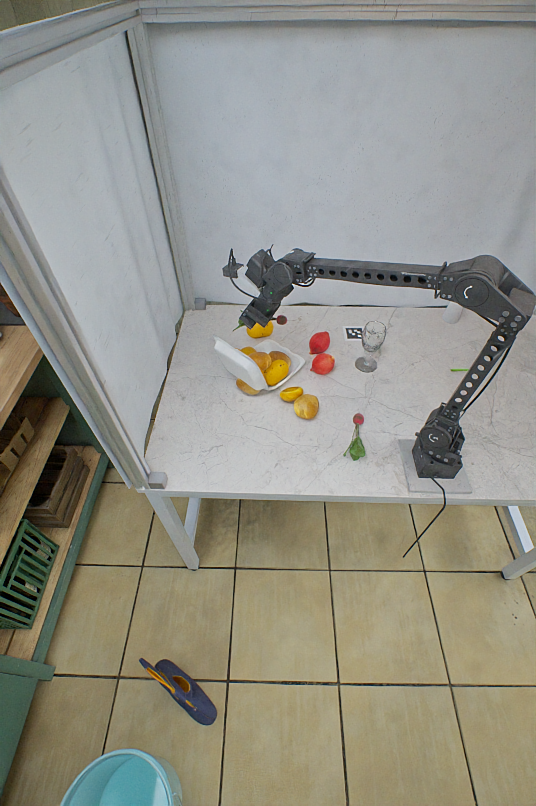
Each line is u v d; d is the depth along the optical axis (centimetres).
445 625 148.1
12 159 53.9
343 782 120.0
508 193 118.7
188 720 130.5
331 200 122.9
